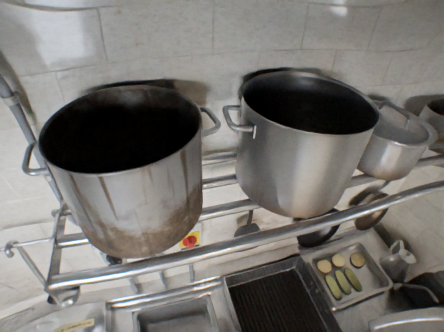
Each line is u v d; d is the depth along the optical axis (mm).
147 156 560
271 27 488
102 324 834
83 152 459
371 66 617
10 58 391
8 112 441
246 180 487
